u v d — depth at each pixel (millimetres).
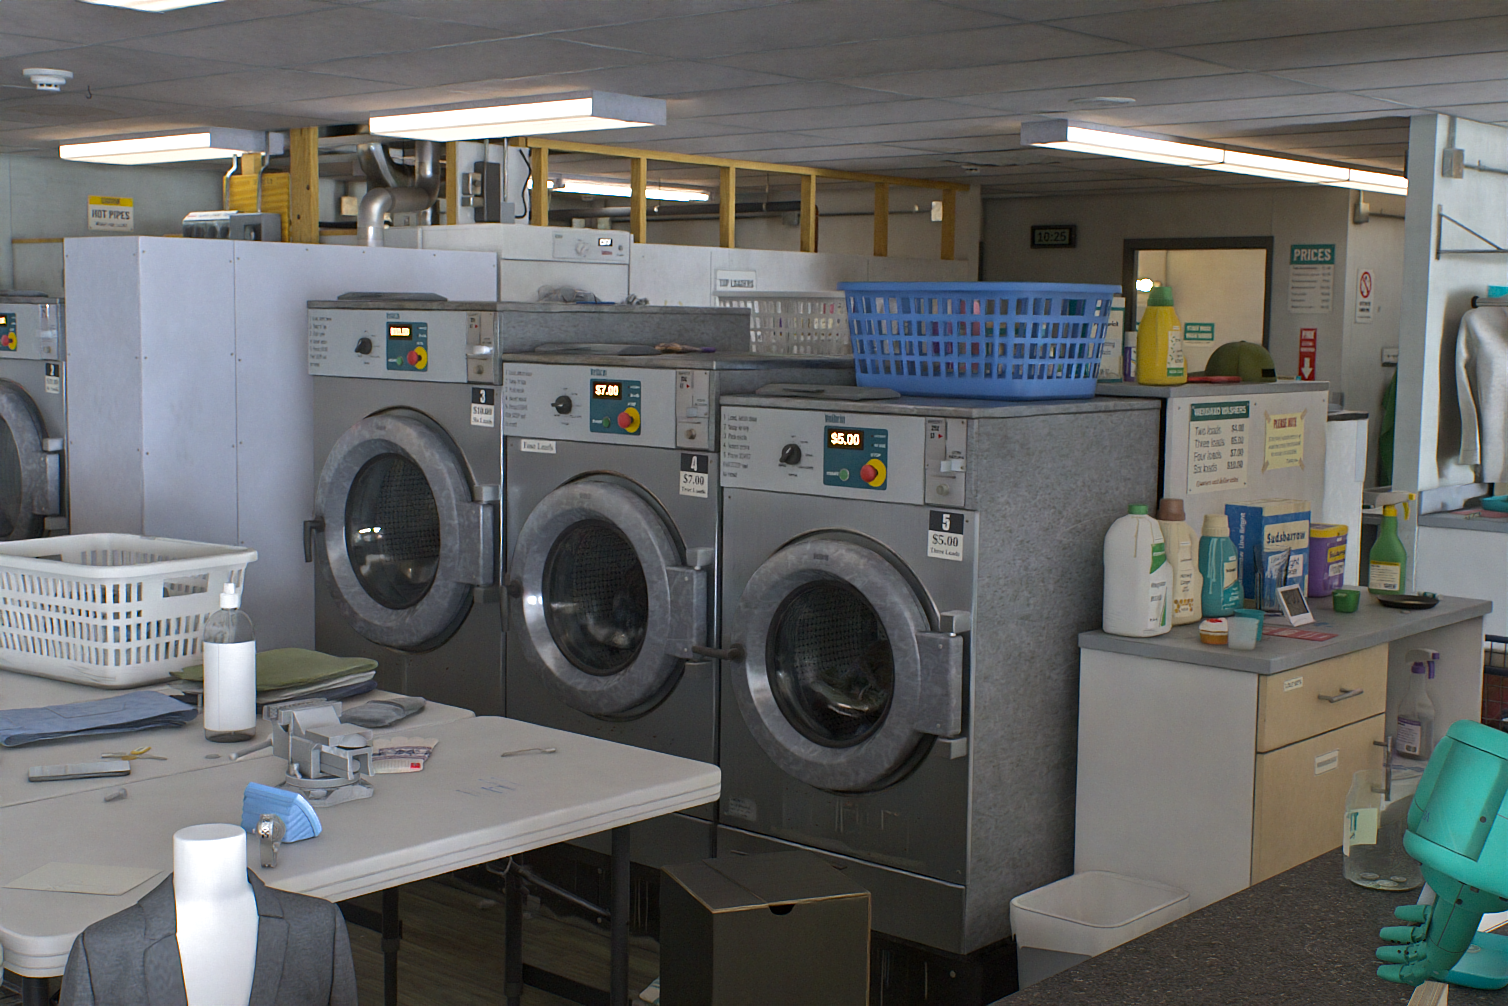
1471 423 6997
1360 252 10546
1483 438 6967
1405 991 1950
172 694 3696
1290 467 5030
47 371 6572
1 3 4852
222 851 2129
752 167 9338
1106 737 4245
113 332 6275
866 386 4617
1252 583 4648
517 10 4802
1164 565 4227
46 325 6533
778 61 5690
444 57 5727
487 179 7973
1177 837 4144
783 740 4322
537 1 4656
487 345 4997
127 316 6211
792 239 11590
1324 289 10515
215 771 3088
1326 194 10476
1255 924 2157
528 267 7377
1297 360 10650
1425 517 7006
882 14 4784
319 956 2176
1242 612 4243
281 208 8088
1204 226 10973
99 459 6386
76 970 2089
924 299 4440
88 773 3030
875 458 4164
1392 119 7092
